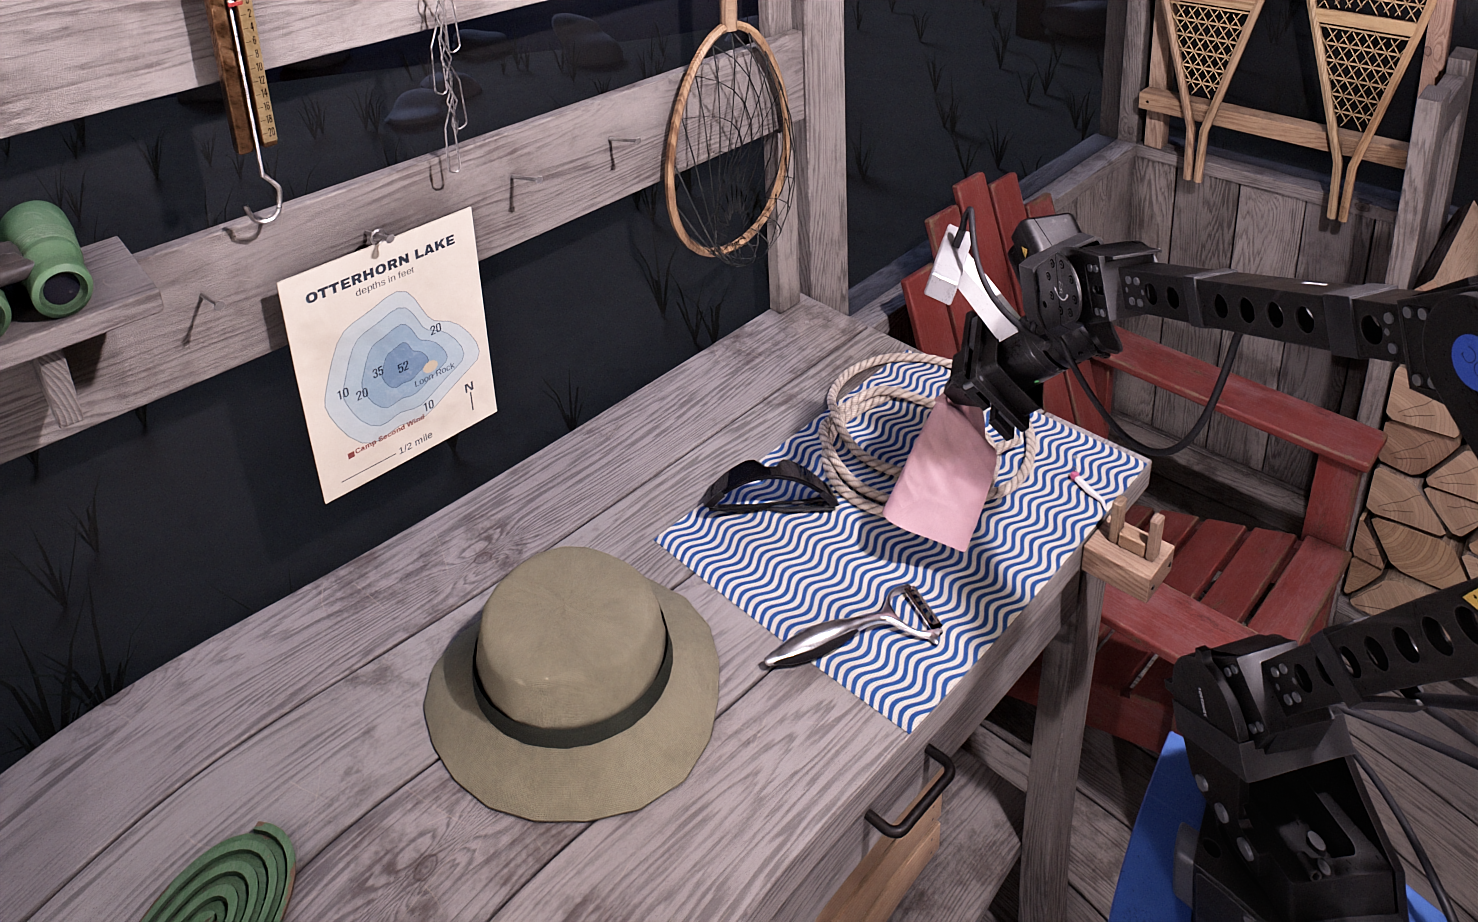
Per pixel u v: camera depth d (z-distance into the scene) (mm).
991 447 934
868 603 957
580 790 763
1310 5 1935
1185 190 2288
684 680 856
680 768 789
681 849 729
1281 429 1643
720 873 711
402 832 747
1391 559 1745
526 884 709
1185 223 2306
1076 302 788
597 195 1133
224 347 859
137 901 729
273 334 890
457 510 1101
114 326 691
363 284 914
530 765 776
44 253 679
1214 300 661
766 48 1261
